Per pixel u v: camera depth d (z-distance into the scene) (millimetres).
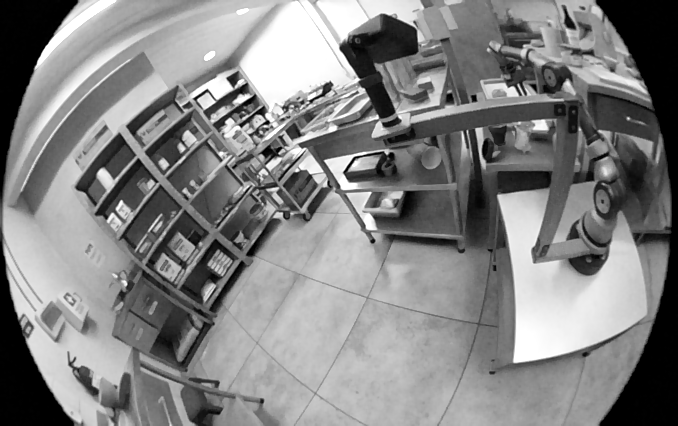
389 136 269
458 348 717
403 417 596
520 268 407
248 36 3145
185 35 1579
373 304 1130
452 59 657
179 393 969
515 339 304
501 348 479
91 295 907
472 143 929
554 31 222
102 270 1112
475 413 446
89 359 363
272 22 2739
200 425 687
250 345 1317
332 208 2030
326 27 2504
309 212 2079
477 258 965
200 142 1634
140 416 184
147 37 836
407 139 277
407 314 982
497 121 199
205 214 2106
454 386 597
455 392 574
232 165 2579
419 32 2072
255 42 3245
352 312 1159
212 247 2006
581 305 215
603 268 200
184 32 1492
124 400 219
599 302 169
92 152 819
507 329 504
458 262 1019
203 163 2049
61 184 664
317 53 3081
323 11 2321
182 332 1564
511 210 529
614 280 148
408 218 1219
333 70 3270
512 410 347
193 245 1699
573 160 159
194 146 1594
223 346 1426
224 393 744
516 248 448
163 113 1315
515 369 480
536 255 327
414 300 1017
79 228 901
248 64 3820
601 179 165
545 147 478
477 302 813
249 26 2719
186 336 1502
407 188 894
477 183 1095
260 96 4495
